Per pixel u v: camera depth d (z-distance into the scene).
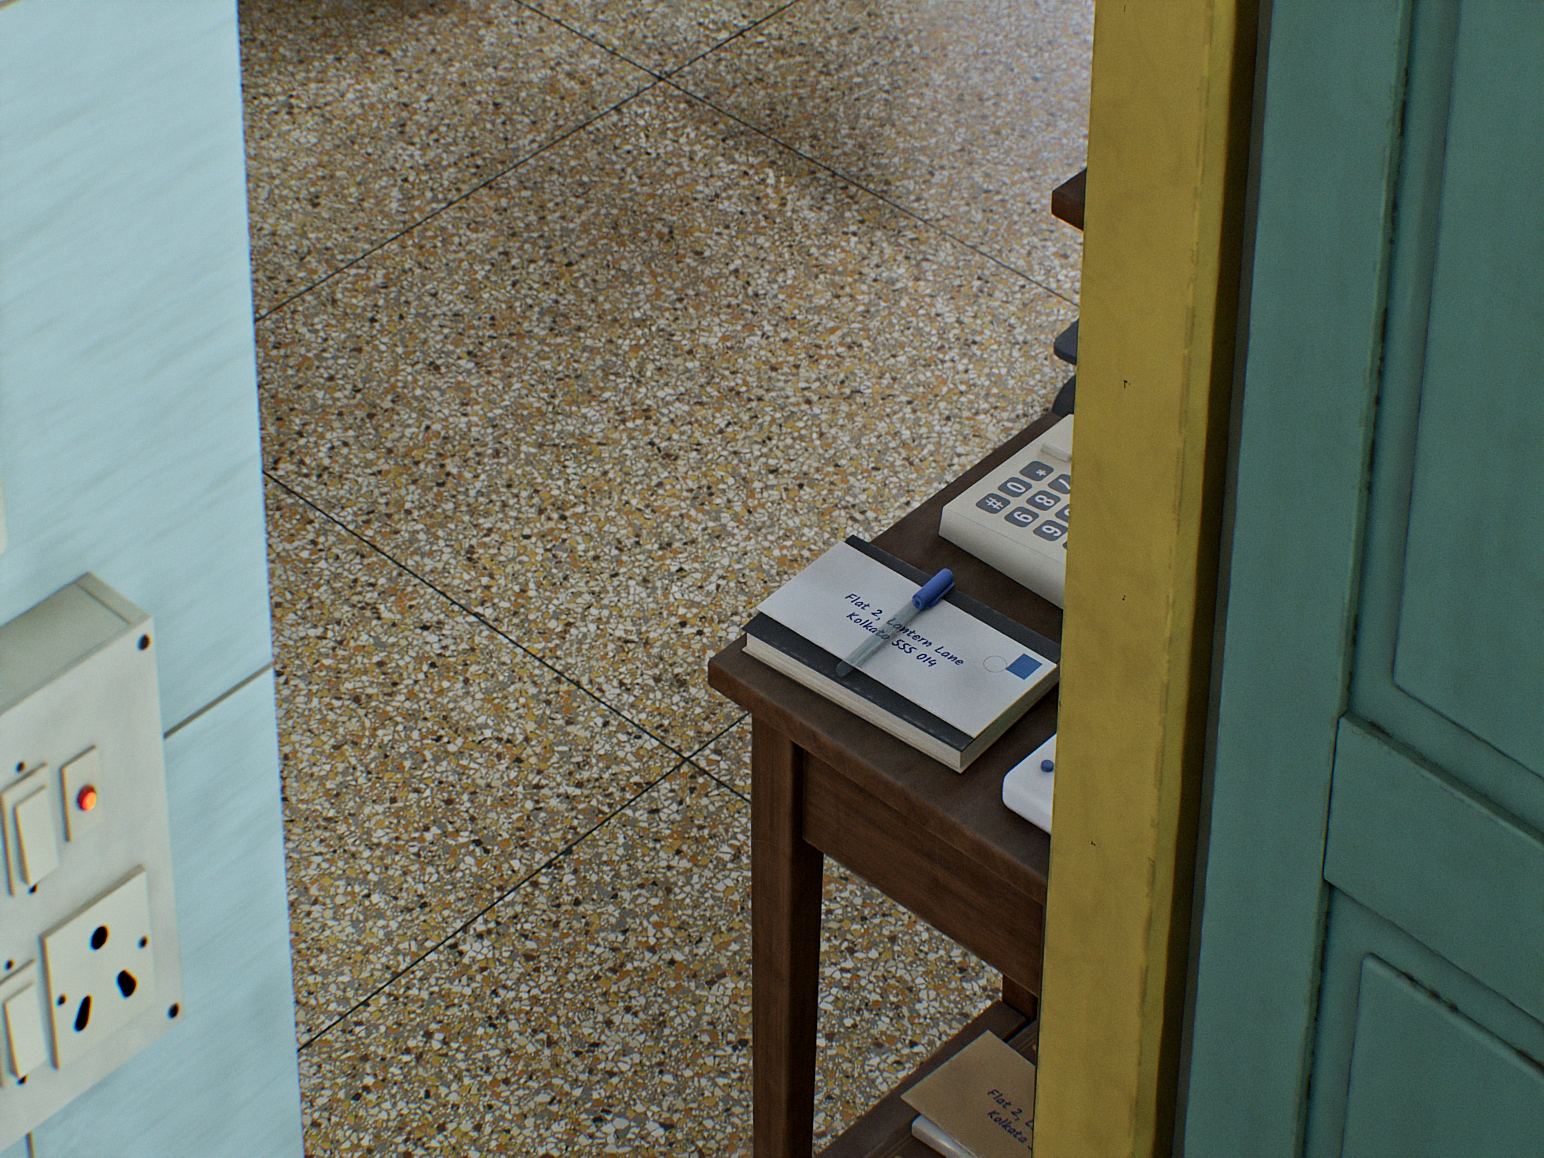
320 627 4.302
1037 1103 2.843
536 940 3.927
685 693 4.227
